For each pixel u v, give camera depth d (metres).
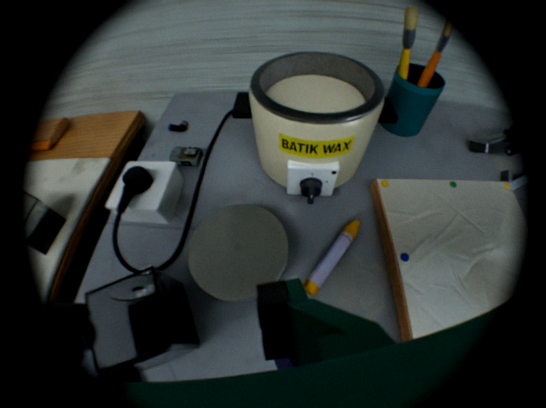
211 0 0.340
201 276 0.260
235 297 0.246
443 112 0.436
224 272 0.262
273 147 0.275
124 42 0.398
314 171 0.273
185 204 0.335
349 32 0.372
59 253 0.340
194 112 0.455
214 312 0.255
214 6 0.349
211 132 0.419
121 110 0.550
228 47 0.412
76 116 0.555
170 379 0.217
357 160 0.296
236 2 0.343
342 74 0.308
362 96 0.292
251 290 0.250
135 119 0.528
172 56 0.429
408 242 0.264
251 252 0.273
